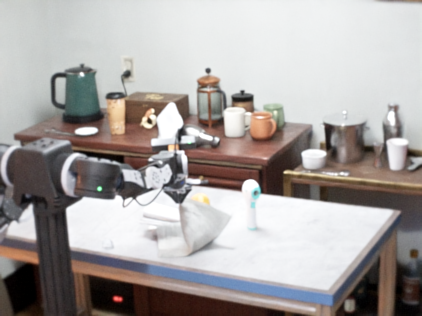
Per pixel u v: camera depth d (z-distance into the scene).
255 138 3.438
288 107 3.712
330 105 3.630
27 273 4.090
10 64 3.880
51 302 2.269
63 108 3.871
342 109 3.613
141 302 3.643
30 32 3.990
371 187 3.126
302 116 3.696
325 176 3.192
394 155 3.271
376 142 3.341
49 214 2.186
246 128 3.514
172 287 2.586
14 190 2.190
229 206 3.026
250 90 3.764
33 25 4.005
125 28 3.938
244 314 3.452
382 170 3.295
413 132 3.511
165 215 2.780
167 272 2.567
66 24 4.064
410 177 3.204
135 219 2.939
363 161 3.411
